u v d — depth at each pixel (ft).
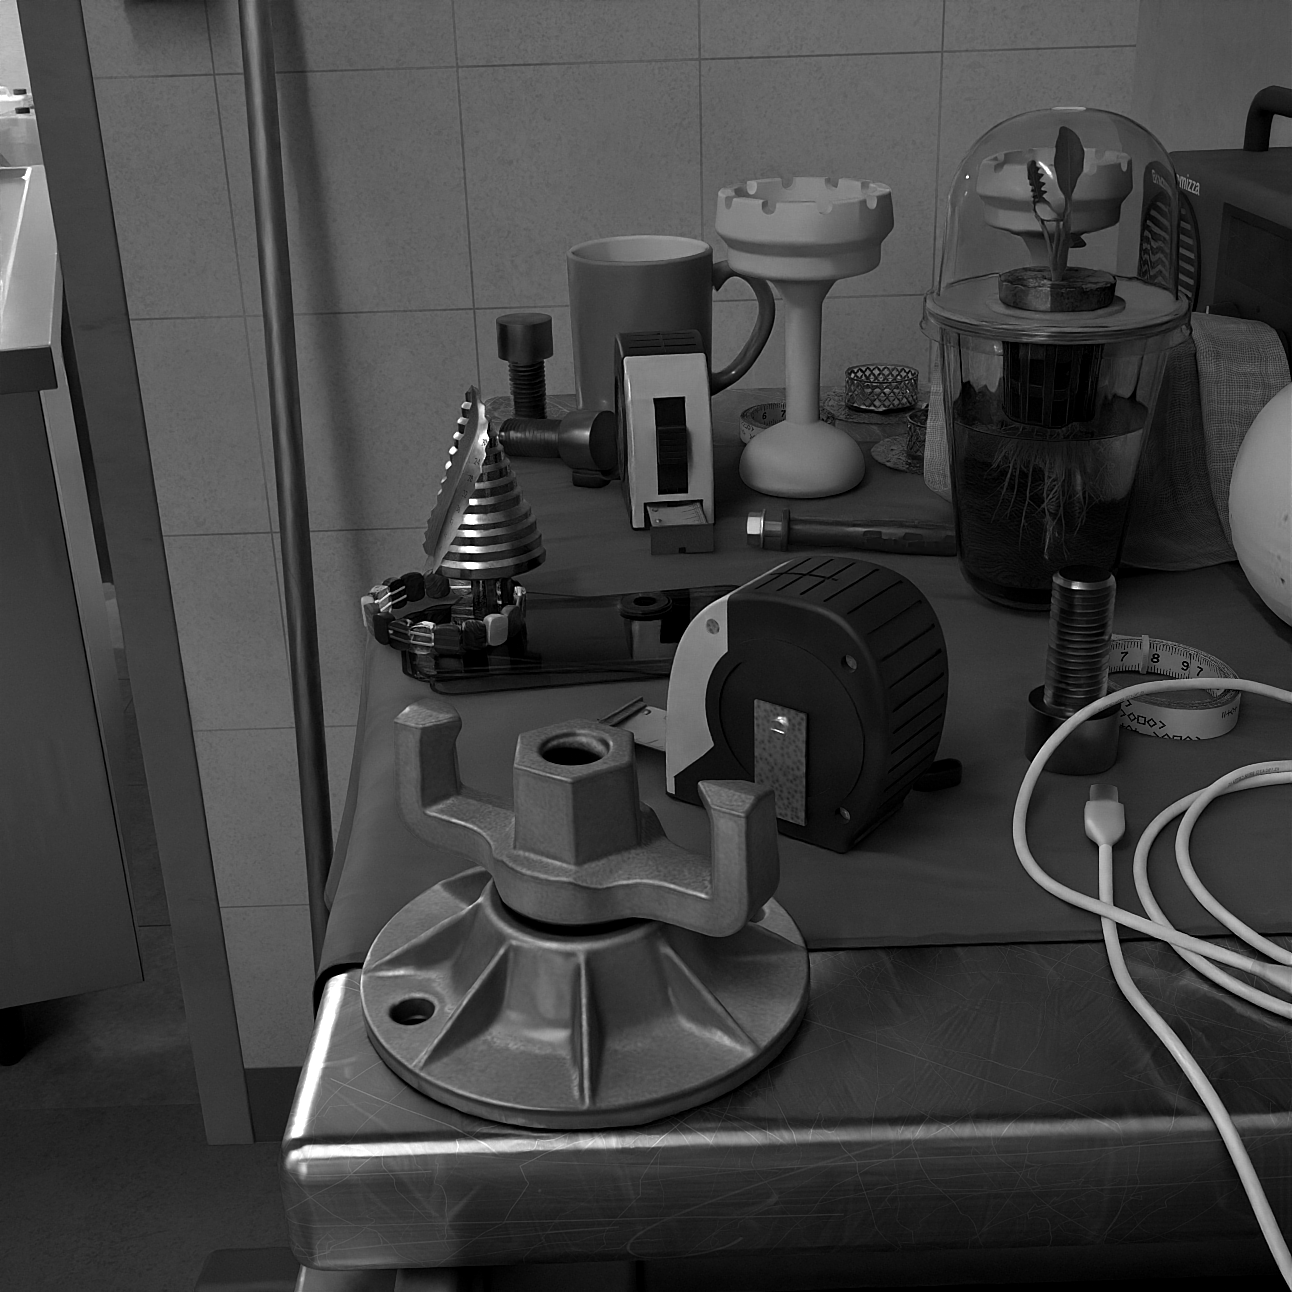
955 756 1.857
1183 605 2.232
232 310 4.801
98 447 4.947
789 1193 1.312
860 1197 1.315
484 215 4.705
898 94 4.592
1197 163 2.895
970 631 2.172
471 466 2.154
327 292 4.784
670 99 4.588
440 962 1.462
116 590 5.129
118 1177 5.851
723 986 1.432
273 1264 5.092
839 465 2.656
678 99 4.588
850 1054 1.386
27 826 5.890
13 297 5.958
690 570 2.401
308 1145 1.308
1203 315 2.525
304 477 4.571
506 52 4.533
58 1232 5.612
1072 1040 1.395
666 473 2.526
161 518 5.048
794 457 2.648
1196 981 1.465
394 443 4.966
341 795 5.436
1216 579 2.313
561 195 4.686
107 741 6.438
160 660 5.225
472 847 1.457
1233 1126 1.292
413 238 4.727
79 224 4.688
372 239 4.727
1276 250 2.521
